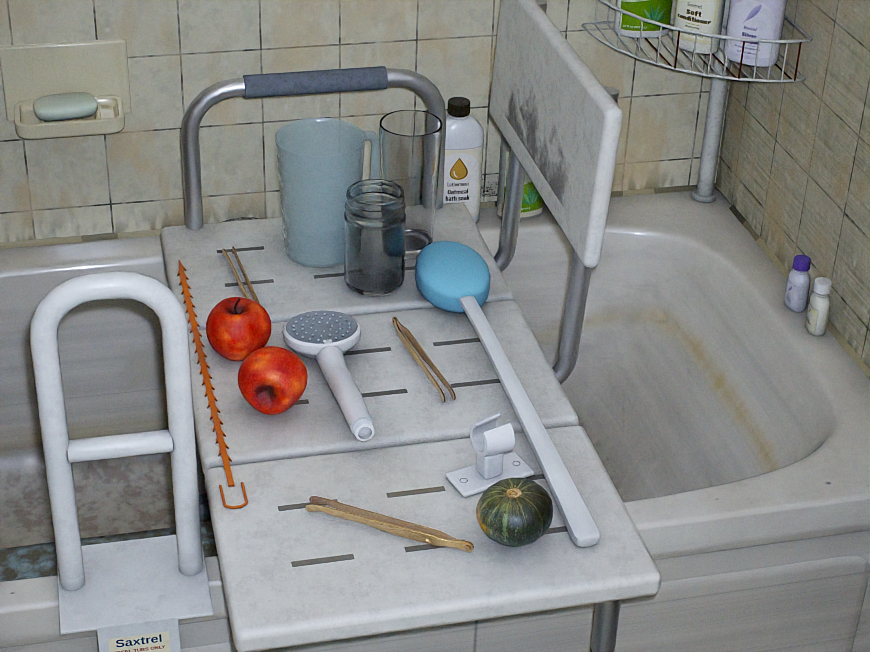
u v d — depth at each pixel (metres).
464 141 2.205
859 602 1.880
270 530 1.534
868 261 1.963
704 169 2.349
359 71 1.978
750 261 2.222
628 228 2.299
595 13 2.208
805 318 2.097
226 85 1.944
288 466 1.621
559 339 2.349
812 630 1.887
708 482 2.069
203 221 2.044
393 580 1.478
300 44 2.135
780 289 2.159
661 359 2.258
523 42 1.830
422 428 1.684
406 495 1.586
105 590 1.593
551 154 1.752
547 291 2.327
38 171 2.143
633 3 2.146
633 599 1.787
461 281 1.861
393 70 1.991
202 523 2.191
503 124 1.926
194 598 1.587
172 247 1.995
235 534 1.527
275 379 1.650
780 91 2.160
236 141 2.189
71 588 1.590
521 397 1.689
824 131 2.045
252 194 2.238
